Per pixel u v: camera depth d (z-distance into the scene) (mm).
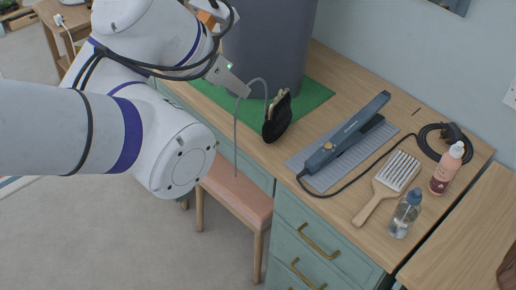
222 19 617
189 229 1670
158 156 435
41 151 337
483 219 829
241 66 986
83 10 1909
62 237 1611
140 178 460
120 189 1795
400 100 1093
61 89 373
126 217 1696
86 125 372
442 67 1009
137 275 1517
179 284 1501
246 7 862
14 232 1610
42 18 1894
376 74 1189
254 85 1030
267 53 954
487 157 957
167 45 552
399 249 777
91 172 410
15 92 320
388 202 855
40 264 1520
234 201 1244
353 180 887
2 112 302
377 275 806
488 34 872
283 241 1053
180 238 1639
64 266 1522
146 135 439
